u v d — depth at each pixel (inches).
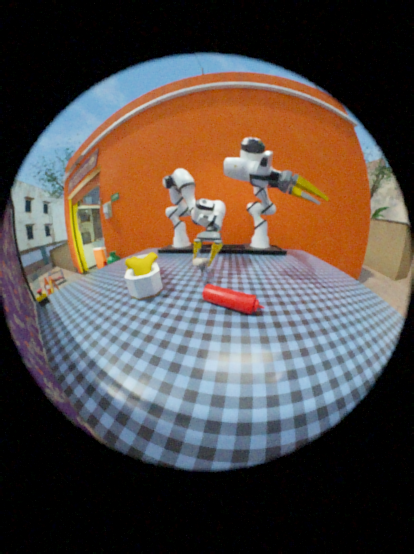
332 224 37.50
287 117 21.99
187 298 15.40
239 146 36.55
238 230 50.73
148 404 3.37
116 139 40.37
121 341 7.94
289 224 44.47
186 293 16.59
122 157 45.78
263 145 10.24
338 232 37.47
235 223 49.96
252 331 9.45
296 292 14.14
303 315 9.77
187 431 2.05
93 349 6.05
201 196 48.63
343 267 41.76
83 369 3.78
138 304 13.80
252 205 33.16
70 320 8.10
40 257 144.07
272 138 30.91
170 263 30.07
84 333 7.30
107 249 71.48
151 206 54.39
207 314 12.33
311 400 2.10
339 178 26.86
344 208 31.80
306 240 44.54
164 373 5.87
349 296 9.49
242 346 8.06
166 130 37.28
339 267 42.70
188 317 11.94
